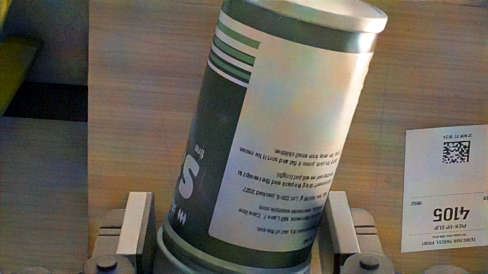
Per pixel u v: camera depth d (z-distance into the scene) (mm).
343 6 223
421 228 521
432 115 477
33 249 1108
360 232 238
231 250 230
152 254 249
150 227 243
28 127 1335
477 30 449
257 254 231
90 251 527
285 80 216
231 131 223
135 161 490
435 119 479
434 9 442
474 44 453
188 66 457
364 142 486
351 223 234
